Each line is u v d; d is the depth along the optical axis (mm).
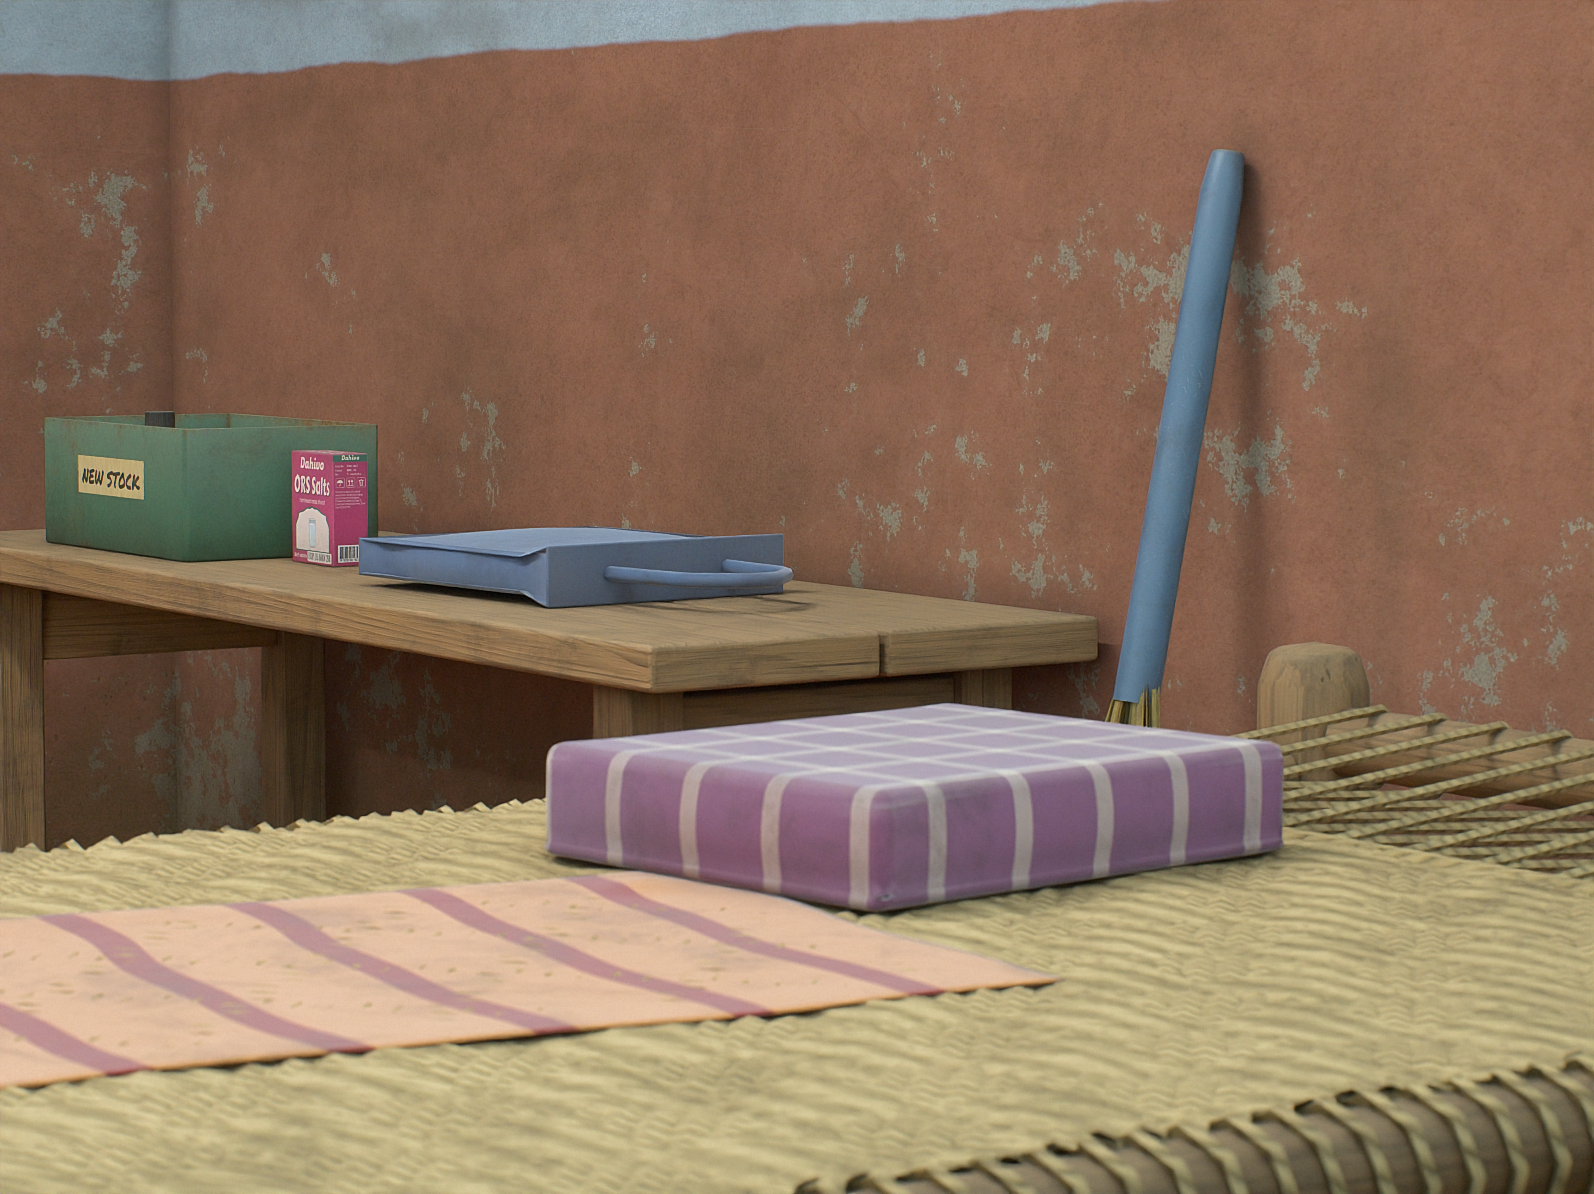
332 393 3971
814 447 3281
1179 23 2875
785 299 3306
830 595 3134
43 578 3546
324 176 3963
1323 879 1978
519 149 3649
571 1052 1543
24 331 4162
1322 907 1891
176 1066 1504
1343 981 1699
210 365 4192
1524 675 2619
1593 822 2372
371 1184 1328
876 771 1929
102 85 4194
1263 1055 1542
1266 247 2809
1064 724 2138
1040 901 1914
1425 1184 1454
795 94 3280
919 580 3169
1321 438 2771
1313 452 2779
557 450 3619
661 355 3467
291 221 4026
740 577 2967
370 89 3877
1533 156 2590
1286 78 2784
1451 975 1721
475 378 3735
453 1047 1552
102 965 1720
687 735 2074
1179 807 2007
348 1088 1467
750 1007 1626
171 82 4237
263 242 4079
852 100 3214
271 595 3182
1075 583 3005
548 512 3637
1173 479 2790
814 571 3290
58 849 2075
